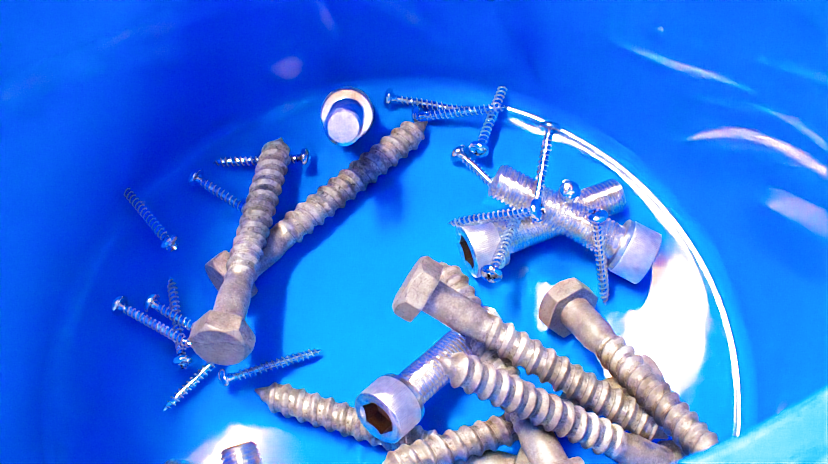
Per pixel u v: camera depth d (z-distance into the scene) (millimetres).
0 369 390
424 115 467
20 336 410
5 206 392
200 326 400
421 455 393
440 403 426
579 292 423
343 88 459
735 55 380
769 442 148
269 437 423
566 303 423
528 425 389
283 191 462
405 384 400
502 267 439
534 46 447
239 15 433
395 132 460
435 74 473
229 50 443
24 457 393
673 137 434
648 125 441
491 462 403
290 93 473
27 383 413
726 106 398
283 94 472
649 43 412
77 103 410
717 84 396
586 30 428
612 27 419
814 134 353
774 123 375
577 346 433
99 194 442
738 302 433
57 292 435
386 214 457
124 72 420
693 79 406
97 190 440
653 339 433
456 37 455
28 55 379
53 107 400
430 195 460
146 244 455
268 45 449
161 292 447
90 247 449
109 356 437
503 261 425
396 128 460
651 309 438
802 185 367
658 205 455
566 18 429
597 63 437
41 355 427
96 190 440
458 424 423
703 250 445
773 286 400
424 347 435
